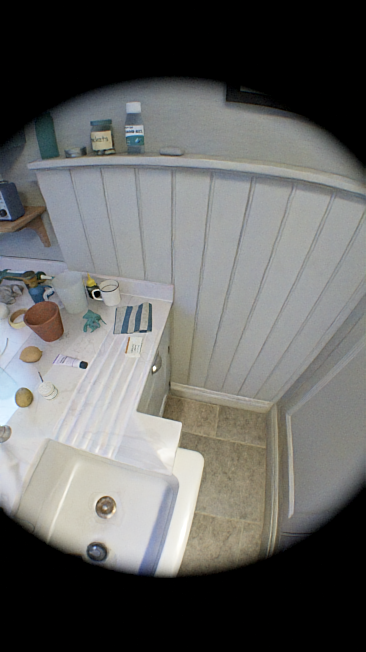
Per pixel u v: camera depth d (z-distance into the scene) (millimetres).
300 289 768
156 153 587
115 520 612
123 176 624
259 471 1261
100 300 929
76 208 732
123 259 851
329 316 819
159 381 1098
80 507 630
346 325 802
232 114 494
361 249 607
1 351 743
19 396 583
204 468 1281
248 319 933
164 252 788
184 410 1531
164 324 838
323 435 827
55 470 630
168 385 1434
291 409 1162
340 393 780
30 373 686
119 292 890
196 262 789
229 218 651
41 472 563
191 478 523
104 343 773
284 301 825
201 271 815
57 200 721
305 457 918
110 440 557
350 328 773
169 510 599
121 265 875
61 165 600
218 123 518
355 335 736
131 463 521
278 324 914
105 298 872
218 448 1360
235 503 1147
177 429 579
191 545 1006
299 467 945
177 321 1043
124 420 596
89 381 673
